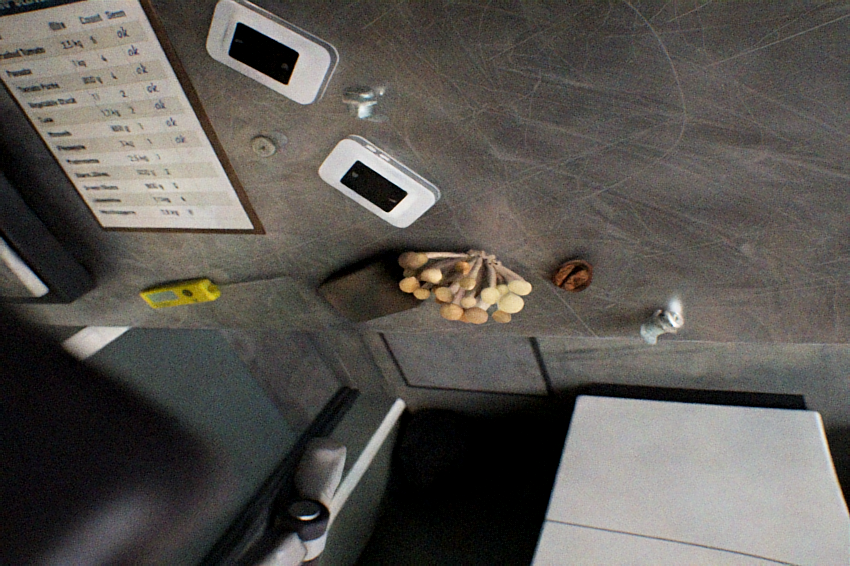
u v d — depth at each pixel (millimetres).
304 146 487
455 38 383
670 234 423
